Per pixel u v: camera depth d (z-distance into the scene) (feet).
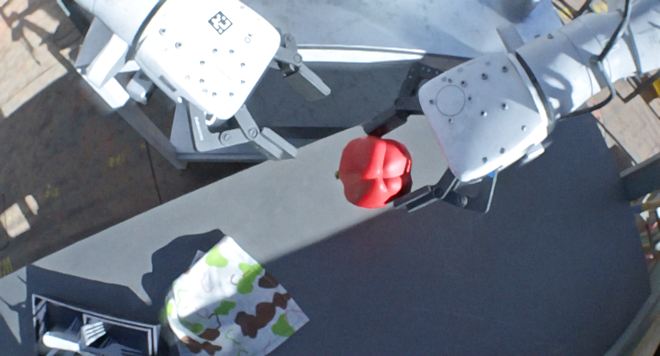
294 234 1.502
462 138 0.930
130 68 2.098
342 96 3.806
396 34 2.019
